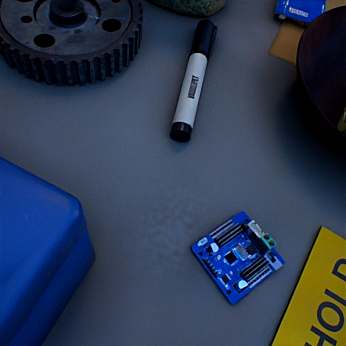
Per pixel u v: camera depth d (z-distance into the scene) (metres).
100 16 0.316
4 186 0.156
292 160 0.295
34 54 0.279
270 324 0.233
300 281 0.246
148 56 0.330
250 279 0.240
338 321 0.237
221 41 0.350
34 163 0.266
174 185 0.271
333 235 0.265
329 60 0.335
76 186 0.262
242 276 0.241
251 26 0.366
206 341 0.224
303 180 0.287
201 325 0.228
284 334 0.229
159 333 0.223
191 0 0.338
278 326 0.233
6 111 0.284
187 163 0.282
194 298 0.235
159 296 0.233
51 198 0.156
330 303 0.242
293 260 0.255
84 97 0.299
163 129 0.294
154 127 0.294
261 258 0.246
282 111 0.318
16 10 0.303
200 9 0.347
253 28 0.365
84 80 0.302
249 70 0.337
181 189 0.271
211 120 0.304
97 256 0.240
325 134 0.272
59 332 0.217
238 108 0.314
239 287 0.231
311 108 0.266
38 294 0.155
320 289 0.245
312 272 0.250
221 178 0.279
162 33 0.346
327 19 0.313
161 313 0.228
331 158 0.301
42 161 0.268
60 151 0.273
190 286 0.238
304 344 0.228
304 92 0.267
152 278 0.238
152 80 0.317
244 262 0.247
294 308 0.237
